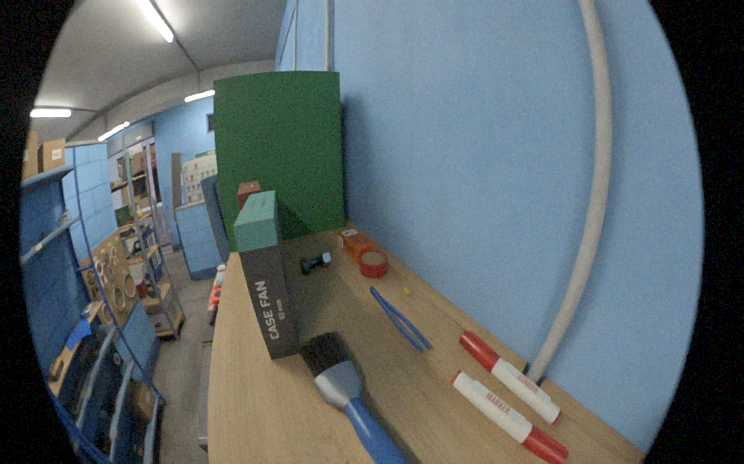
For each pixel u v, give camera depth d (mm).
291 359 184
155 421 611
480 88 167
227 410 120
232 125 326
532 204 142
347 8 371
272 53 2224
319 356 170
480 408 116
